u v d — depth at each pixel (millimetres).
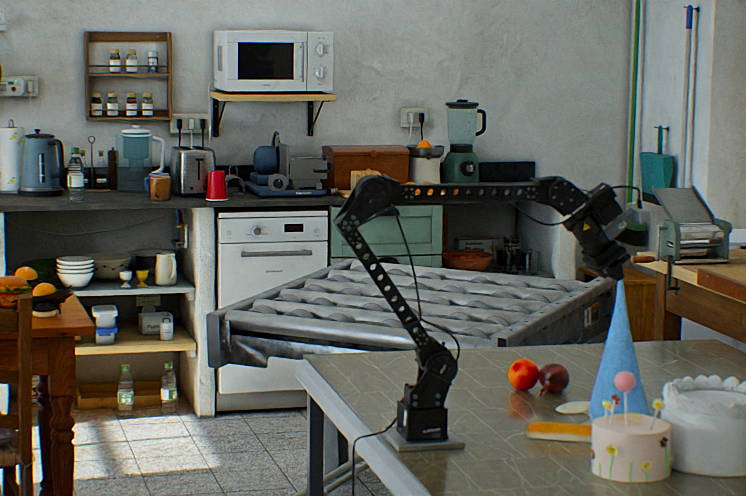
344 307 5077
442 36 7278
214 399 6670
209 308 6610
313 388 4011
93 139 6955
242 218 6566
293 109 7154
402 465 3272
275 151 6868
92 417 6666
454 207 7407
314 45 6775
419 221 6754
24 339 4338
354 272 5487
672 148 7091
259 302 5099
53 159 6655
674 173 7076
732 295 4812
